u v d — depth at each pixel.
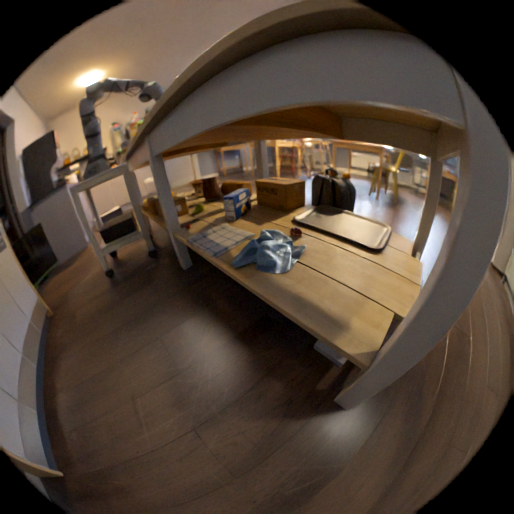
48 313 0.766
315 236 0.669
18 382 0.224
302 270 0.514
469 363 0.244
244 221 0.860
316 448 0.298
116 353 0.600
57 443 0.202
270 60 0.127
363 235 0.637
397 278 0.424
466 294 0.086
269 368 0.525
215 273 0.960
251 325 0.672
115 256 1.323
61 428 0.270
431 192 0.386
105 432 0.329
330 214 0.835
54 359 0.536
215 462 0.299
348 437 0.297
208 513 0.154
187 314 0.751
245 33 0.079
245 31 0.076
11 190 0.677
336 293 0.424
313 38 0.066
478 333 0.297
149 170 2.856
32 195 1.012
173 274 1.002
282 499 0.187
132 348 0.622
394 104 0.076
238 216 0.880
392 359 0.203
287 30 0.063
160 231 1.599
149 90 0.619
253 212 0.952
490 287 0.407
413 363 0.168
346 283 0.446
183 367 0.554
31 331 0.489
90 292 0.966
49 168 1.046
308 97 0.141
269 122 0.366
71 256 1.628
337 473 0.216
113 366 0.550
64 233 1.469
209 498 0.201
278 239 0.661
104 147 2.404
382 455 0.206
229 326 0.680
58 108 1.022
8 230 1.015
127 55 0.787
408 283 0.399
